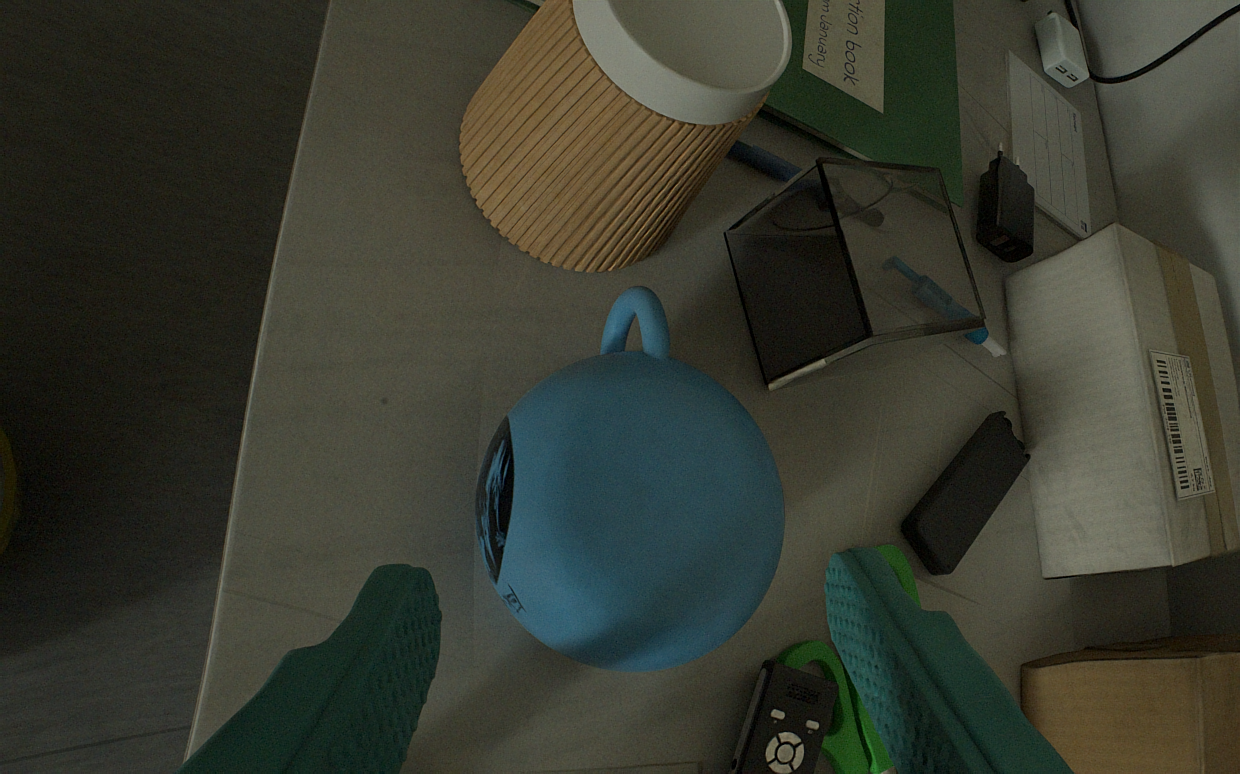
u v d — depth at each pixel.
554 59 0.192
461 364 0.231
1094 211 0.611
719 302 0.319
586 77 0.191
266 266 0.773
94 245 0.678
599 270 0.275
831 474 0.348
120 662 0.635
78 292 0.664
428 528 0.213
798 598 0.320
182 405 0.697
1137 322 0.411
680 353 0.300
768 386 0.331
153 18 0.747
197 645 0.671
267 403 0.183
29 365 0.636
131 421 0.668
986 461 0.412
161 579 0.662
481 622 0.221
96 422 0.653
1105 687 0.374
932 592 0.382
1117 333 0.418
